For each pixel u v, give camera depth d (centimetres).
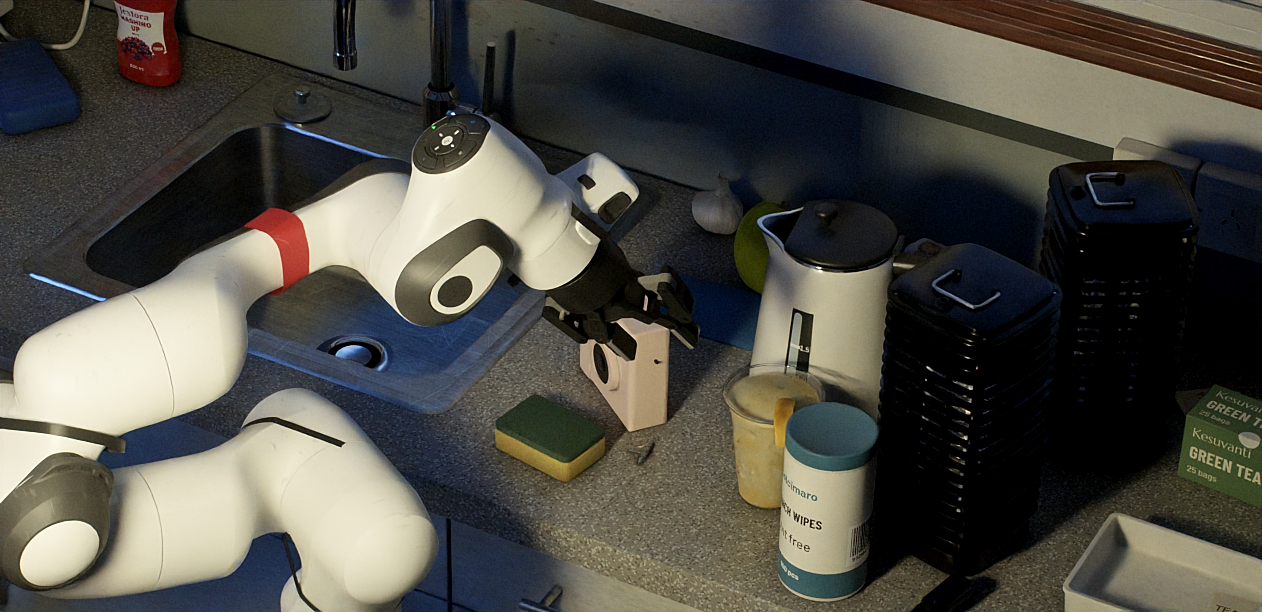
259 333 322.3
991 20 317.4
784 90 336.7
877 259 297.9
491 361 319.0
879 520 295.9
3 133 354.2
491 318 354.3
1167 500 303.1
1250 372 321.3
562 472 302.3
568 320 283.3
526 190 263.8
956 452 284.2
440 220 261.7
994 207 331.0
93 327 251.4
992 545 291.2
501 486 302.3
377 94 363.4
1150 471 306.9
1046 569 293.8
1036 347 281.4
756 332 308.8
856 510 283.7
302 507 272.7
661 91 345.0
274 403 281.4
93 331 251.2
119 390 250.7
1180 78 309.9
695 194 347.1
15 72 358.9
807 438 281.8
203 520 265.6
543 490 302.0
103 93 362.1
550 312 281.6
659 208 344.5
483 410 312.5
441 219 261.7
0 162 349.1
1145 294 296.4
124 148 352.2
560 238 267.9
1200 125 313.7
